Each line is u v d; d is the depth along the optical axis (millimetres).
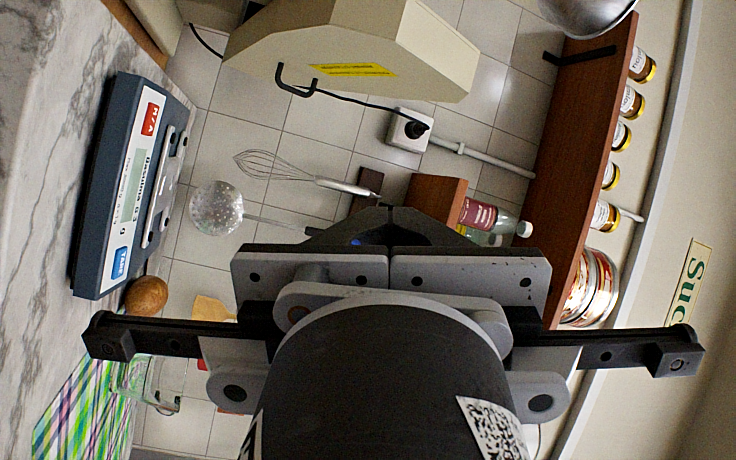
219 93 812
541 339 111
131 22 499
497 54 932
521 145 986
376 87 554
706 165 1174
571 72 926
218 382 101
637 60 822
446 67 419
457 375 71
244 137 839
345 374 70
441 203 771
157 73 410
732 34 1126
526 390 93
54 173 227
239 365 101
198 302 822
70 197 263
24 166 187
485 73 933
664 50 1060
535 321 108
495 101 951
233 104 822
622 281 1137
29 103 177
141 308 494
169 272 849
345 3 363
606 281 870
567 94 928
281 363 85
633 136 1077
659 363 101
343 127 881
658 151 1096
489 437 61
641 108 861
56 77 195
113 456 627
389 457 54
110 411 550
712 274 1270
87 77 237
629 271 1121
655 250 1170
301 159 873
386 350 74
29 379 242
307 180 832
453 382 69
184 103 632
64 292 289
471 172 967
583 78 884
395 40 366
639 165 1098
